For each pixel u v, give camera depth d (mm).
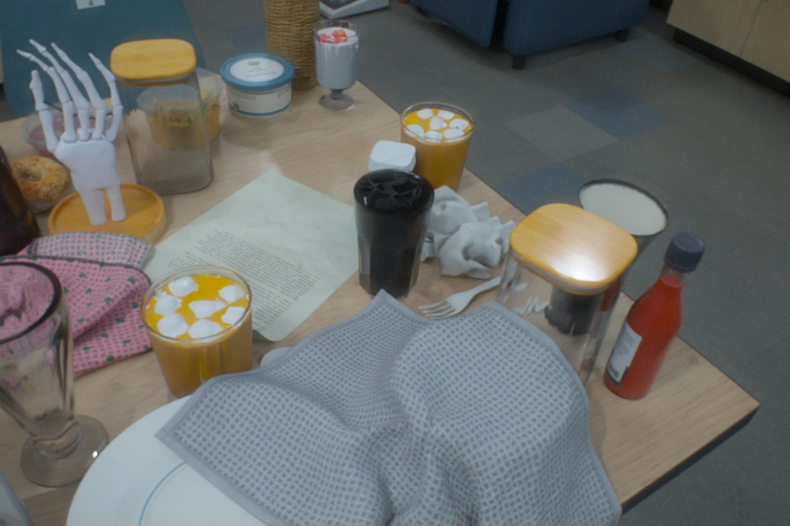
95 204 786
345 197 897
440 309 744
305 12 1035
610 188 691
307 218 857
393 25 3182
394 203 675
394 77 2786
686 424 649
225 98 1079
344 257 804
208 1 3279
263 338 682
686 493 1416
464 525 522
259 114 1031
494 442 510
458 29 2955
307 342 676
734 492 1421
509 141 2451
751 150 2488
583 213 611
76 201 839
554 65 2943
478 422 522
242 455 552
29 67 1282
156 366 668
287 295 751
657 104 2719
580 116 2614
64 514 549
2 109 2436
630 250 574
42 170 856
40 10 1253
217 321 596
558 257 562
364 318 726
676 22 3068
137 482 528
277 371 647
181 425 560
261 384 589
